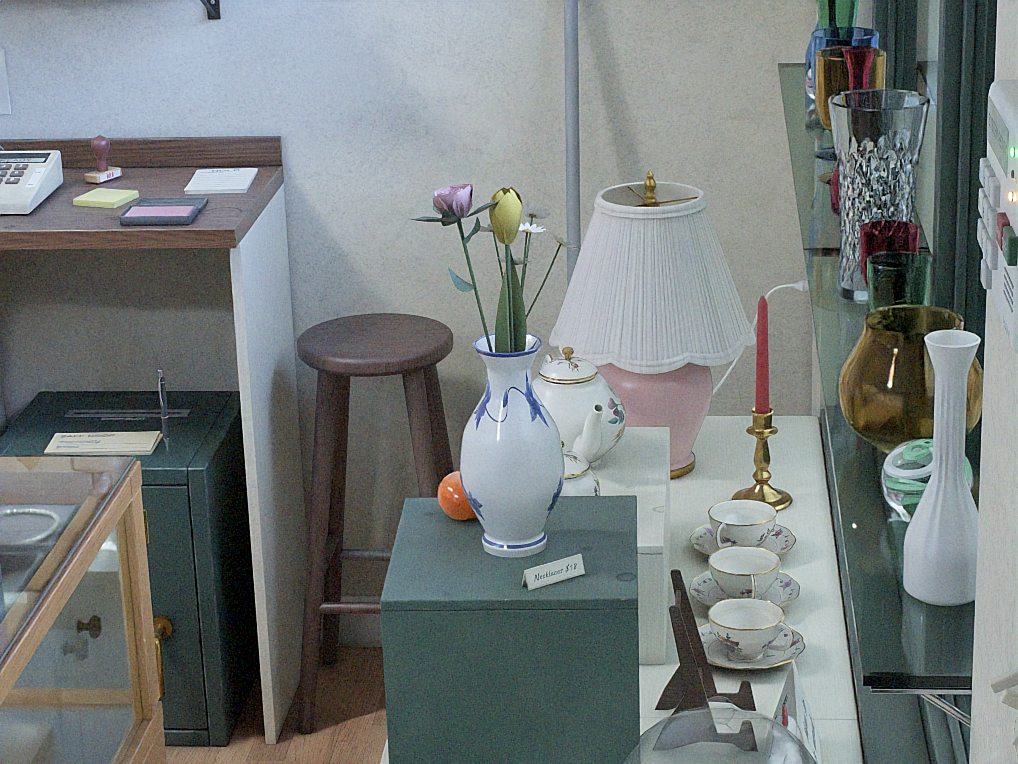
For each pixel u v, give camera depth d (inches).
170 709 150.71
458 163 153.46
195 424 152.60
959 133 95.40
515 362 92.36
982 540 57.14
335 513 157.17
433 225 155.01
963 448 63.09
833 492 130.97
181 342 159.26
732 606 112.97
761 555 118.82
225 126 153.99
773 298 154.66
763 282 154.36
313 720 152.67
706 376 133.65
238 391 158.74
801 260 153.65
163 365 159.93
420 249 155.63
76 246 140.06
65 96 154.24
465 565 94.27
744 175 152.09
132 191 146.82
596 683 91.96
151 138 154.17
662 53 149.92
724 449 139.42
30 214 143.68
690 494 132.65
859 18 136.37
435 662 92.01
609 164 152.62
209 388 160.20
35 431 152.31
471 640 91.61
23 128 155.21
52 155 149.05
